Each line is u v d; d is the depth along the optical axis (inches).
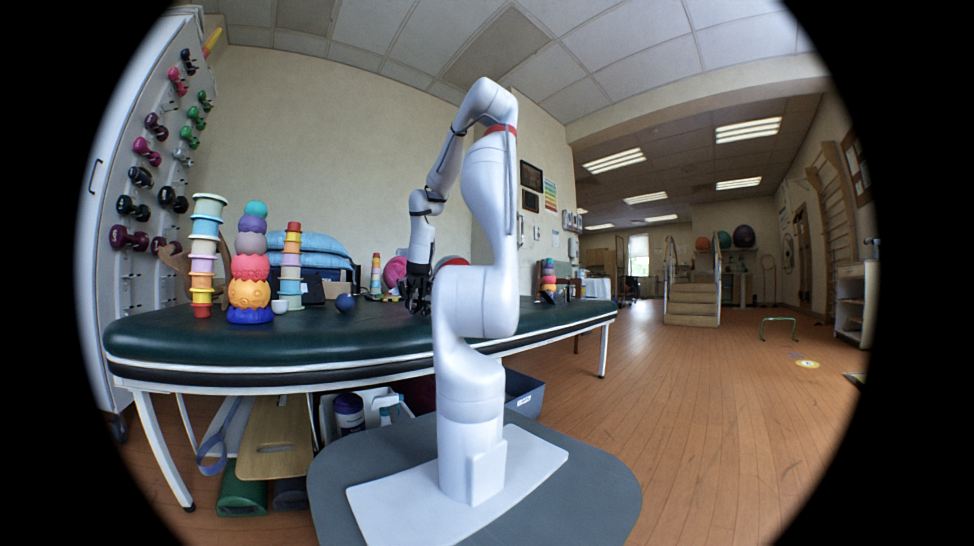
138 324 6.36
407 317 25.87
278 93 55.27
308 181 66.05
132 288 11.96
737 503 8.31
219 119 42.97
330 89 67.37
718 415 25.20
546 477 11.40
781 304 115.26
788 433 11.71
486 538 7.23
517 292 10.60
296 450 15.27
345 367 16.12
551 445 14.39
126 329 5.14
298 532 10.21
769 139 66.35
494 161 12.60
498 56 72.24
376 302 40.89
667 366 52.90
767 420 17.27
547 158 102.30
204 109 22.50
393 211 85.52
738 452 15.19
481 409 9.72
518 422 18.39
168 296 21.90
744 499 8.14
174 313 11.81
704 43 39.88
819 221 49.29
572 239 107.63
